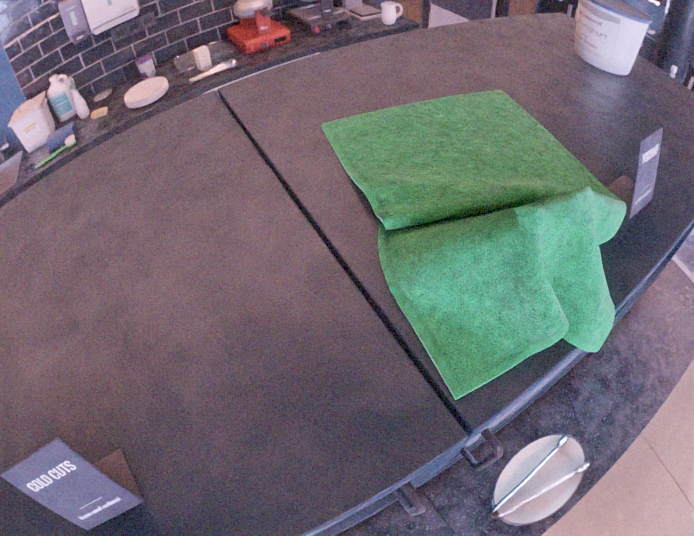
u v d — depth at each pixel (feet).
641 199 1.359
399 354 1.108
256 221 1.423
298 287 1.252
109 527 0.790
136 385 1.060
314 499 0.879
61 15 4.245
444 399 1.049
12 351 1.112
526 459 2.351
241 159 1.641
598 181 1.461
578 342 1.067
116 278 1.300
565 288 1.057
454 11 11.571
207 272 1.299
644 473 4.467
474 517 2.162
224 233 1.397
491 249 1.025
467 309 1.127
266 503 0.871
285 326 1.173
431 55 2.182
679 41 4.531
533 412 2.557
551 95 1.922
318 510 0.862
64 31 4.692
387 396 1.038
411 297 1.185
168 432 0.978
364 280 1.258
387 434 0.976
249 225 1.413
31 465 0.606
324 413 1.016
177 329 1.174
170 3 5.579
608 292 1.072
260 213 1.445
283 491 0.891
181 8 5.780
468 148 1.605
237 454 0.949
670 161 1.612
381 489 0.890
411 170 1.522
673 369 2.593
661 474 4.384
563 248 1.005
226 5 6.217
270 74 2.104
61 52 4.926
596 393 2.581
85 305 1.233
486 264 1.049
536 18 2.753
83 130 5.230
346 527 2.067
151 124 1.897
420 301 1.176
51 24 4.428
